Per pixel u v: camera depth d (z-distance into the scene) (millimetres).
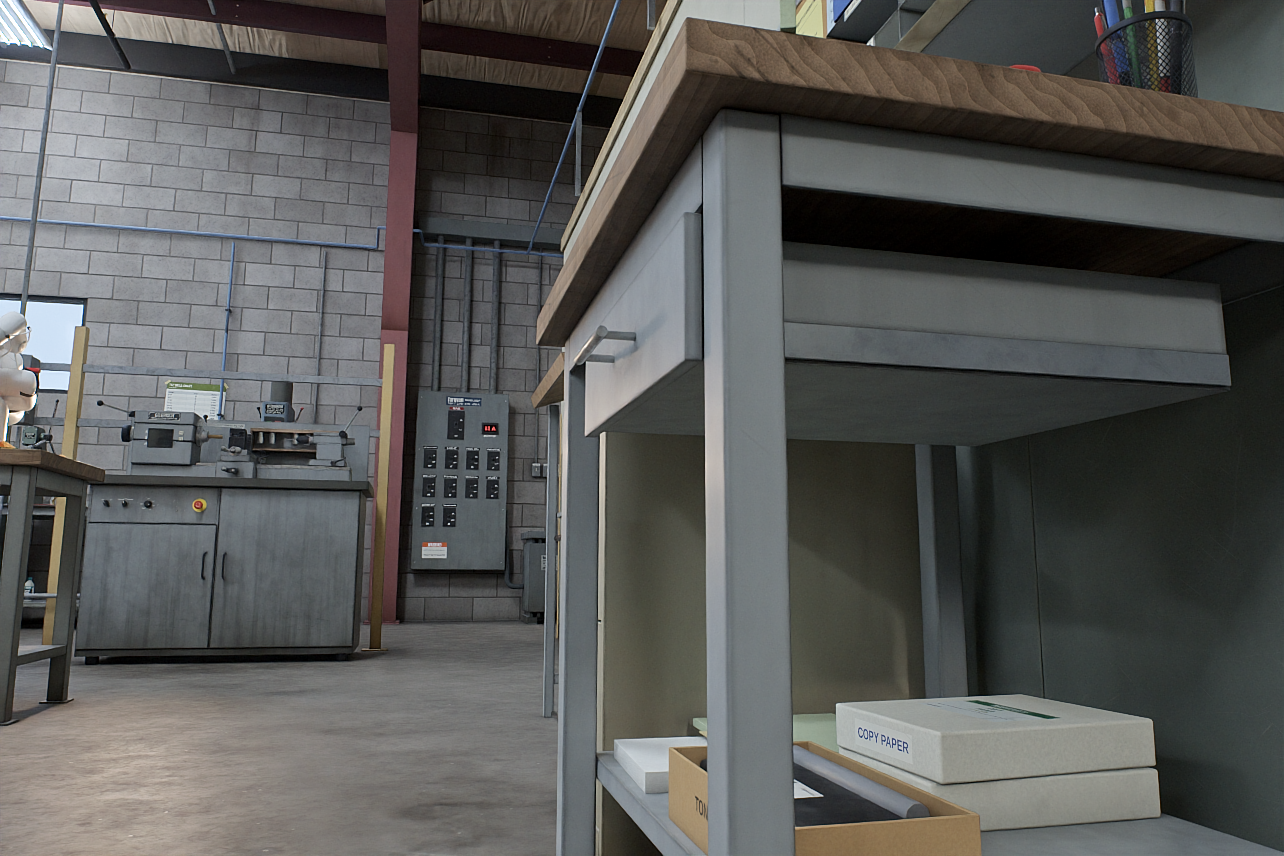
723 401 666
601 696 1436
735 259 683
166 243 7663
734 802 620
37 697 3134
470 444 7817
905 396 906
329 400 7786
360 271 8023
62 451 4801
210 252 7738
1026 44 1287
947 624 1467
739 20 2872
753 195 695
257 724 2649
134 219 7630
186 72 7854
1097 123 737
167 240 7668
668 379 799
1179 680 1115
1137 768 994
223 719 2729
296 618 4386
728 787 622
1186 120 761
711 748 658
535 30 7740
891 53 699
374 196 8154
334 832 1577
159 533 4298
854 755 1093
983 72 717
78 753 2211
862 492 1588
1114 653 1222
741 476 658
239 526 4389
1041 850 873
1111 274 857
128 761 2129
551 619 2862
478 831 1591
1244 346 1046
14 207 7417
